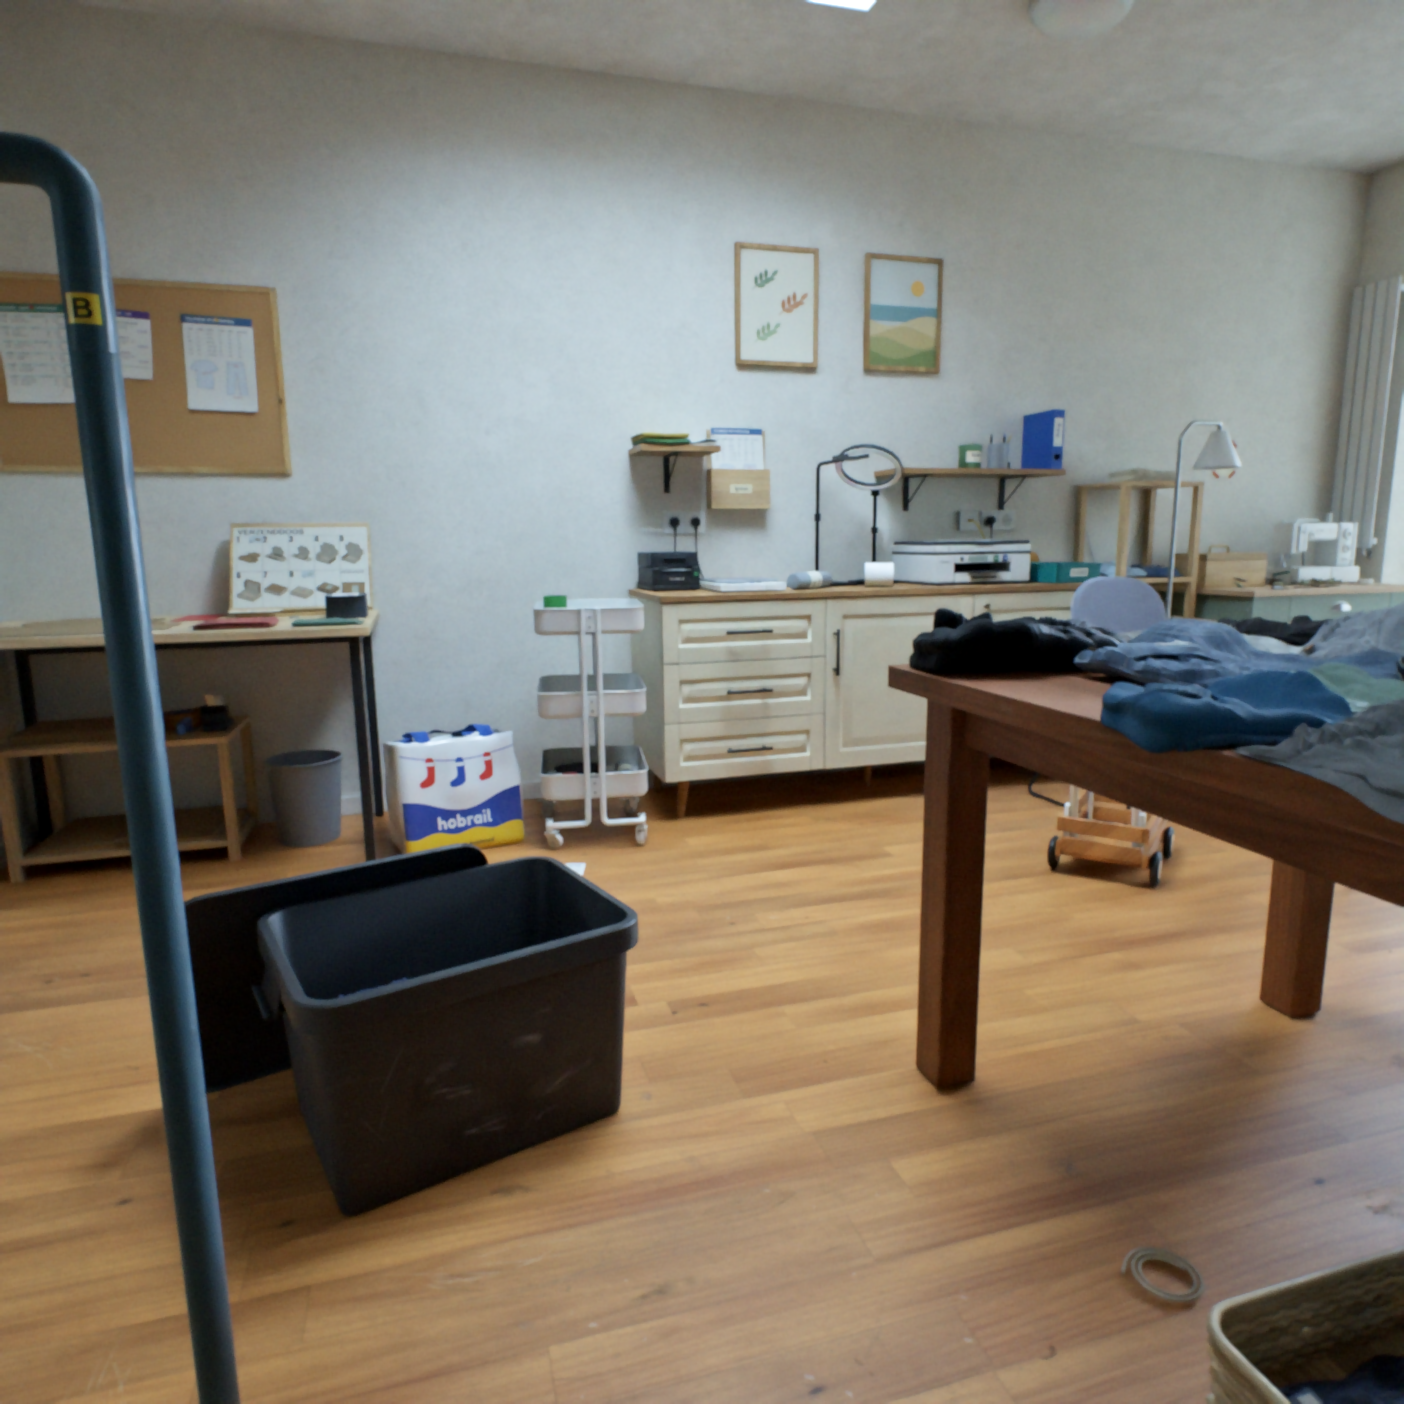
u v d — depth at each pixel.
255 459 3.112
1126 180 3.887
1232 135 3.806
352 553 3.162
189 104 2.907
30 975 2.151
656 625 3.183
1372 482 4.253
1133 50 3.128
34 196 2.832
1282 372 4.277
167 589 3.109
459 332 3.239
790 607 3.230
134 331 2.953
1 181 0.501
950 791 1.567
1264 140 3.858
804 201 3.512
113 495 0.530
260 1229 1.345
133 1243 1.321
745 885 2.658
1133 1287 1.223
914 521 3.862
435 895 1.742
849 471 3.743
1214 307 4.114
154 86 2.873
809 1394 1.075
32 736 2.753
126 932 2.384
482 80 3.132
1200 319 4.103
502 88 3.153
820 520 3.678
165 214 2.936
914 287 3.677
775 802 3.490
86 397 0.518
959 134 3.645
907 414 3.775
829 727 3.349
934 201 3.660
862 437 3.735
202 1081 0.608
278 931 1.585
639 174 3.326
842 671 3.336
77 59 2.807
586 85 3.227
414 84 3.076
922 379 3.769
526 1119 1.499
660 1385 1.089
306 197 3.039
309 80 2.988
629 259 3.364
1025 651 1.469
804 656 3.275
